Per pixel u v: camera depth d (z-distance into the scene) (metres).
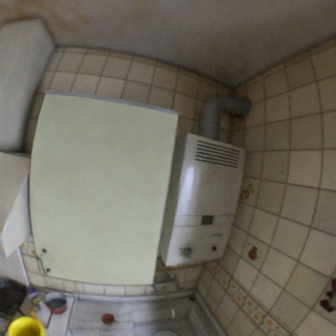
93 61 0.618
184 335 0.574
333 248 0.233
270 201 0.544
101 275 0.393
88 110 0.366
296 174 0.441
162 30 0.491
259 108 0.663
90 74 0.623
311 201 0.360
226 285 0.640
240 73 0.705
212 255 0.645
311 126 0.385
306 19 0.215
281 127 0.528
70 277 0.355
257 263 0.512
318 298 0.199
